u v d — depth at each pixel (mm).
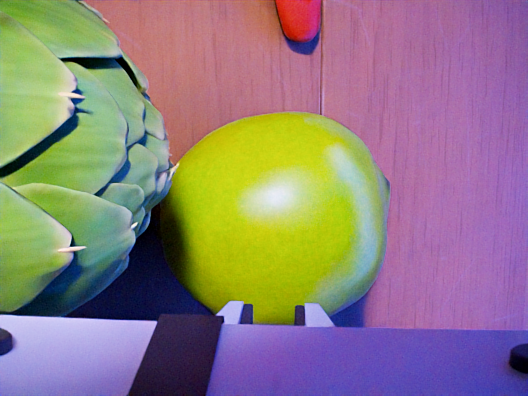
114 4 310
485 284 436
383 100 383
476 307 434
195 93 333
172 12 322
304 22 342
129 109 220
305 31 343
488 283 437
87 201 207
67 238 201
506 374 111
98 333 122
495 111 422
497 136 425
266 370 111
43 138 197
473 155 418
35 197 200
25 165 199
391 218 395
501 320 446
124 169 219
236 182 289
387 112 385
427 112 398
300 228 286
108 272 221
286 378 109
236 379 109
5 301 202
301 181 287
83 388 105
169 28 323
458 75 405
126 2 312
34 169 200
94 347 117
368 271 301
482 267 432
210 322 124
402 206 397
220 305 303
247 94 345
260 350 117
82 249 211
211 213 290
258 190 287
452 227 417
